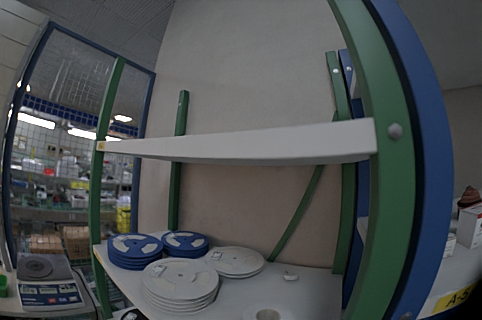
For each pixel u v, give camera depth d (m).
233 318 0.192
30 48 0.449
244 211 0.556
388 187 0.087
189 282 0.266
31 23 0.432
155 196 0.847
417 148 0.084
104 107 0.504
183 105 0.828
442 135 0.063
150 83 1.118
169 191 0.728
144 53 2.376
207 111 0.778
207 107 0.785
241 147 0.176
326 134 0.131
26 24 0.409
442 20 0.085
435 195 0.056
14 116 0.414
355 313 0.056
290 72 0.591
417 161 0.083
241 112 0.673
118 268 0.305
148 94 1.098
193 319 0.184
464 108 0.172
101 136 0.486
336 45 0.504
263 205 0.525
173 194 0.709
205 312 0.208
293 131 0.149
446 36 0.100
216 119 0.736
